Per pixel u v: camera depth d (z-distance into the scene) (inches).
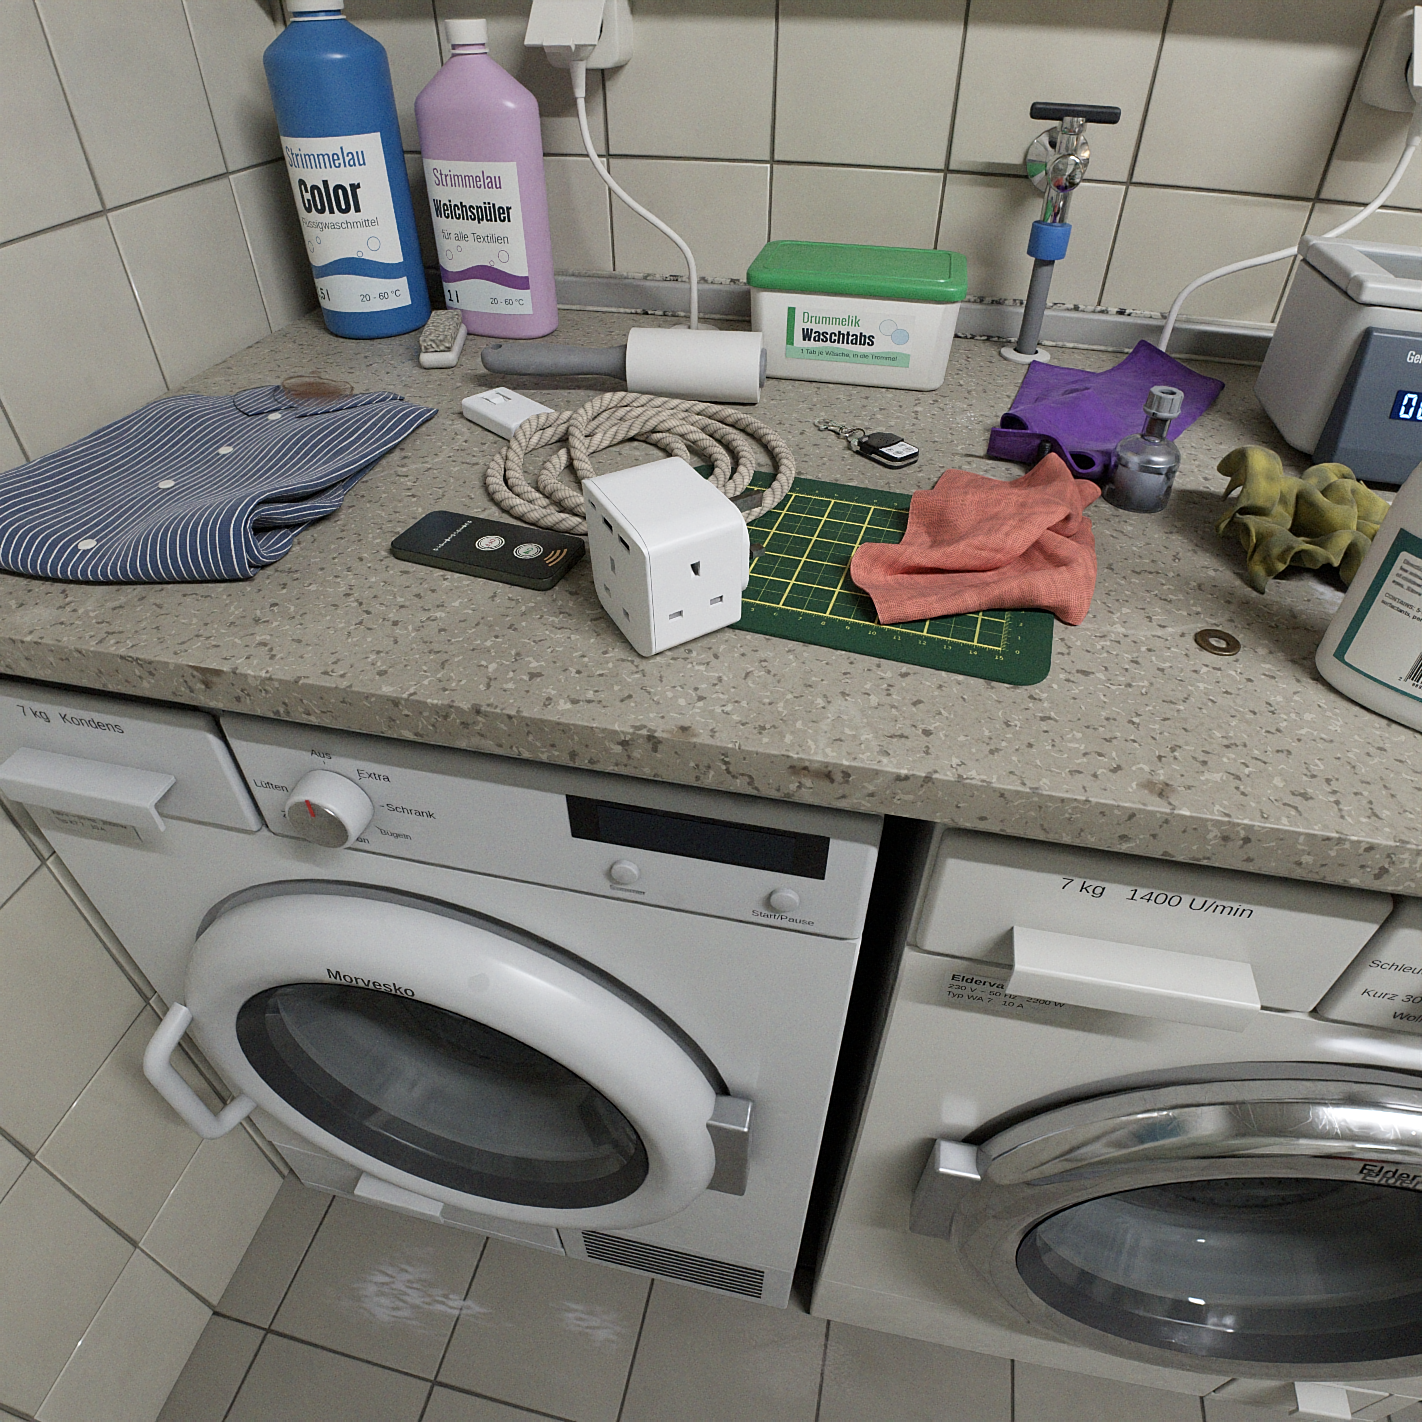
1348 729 15.77
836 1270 33.15
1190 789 14.61
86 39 23.69
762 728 15.75
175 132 27.38
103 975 29.68
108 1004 30.05
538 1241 38.66
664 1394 35.86
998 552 18.90
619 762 16.26
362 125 27.79
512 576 19.08
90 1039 29.40
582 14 26.34
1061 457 23.06
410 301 31.79
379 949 21.76
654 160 31.26
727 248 32.65
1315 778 14.80
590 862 19.77
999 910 17.91
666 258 33.33
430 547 19.91
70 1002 28.39
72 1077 28.79
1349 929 16.20
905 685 16.69
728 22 28.10
